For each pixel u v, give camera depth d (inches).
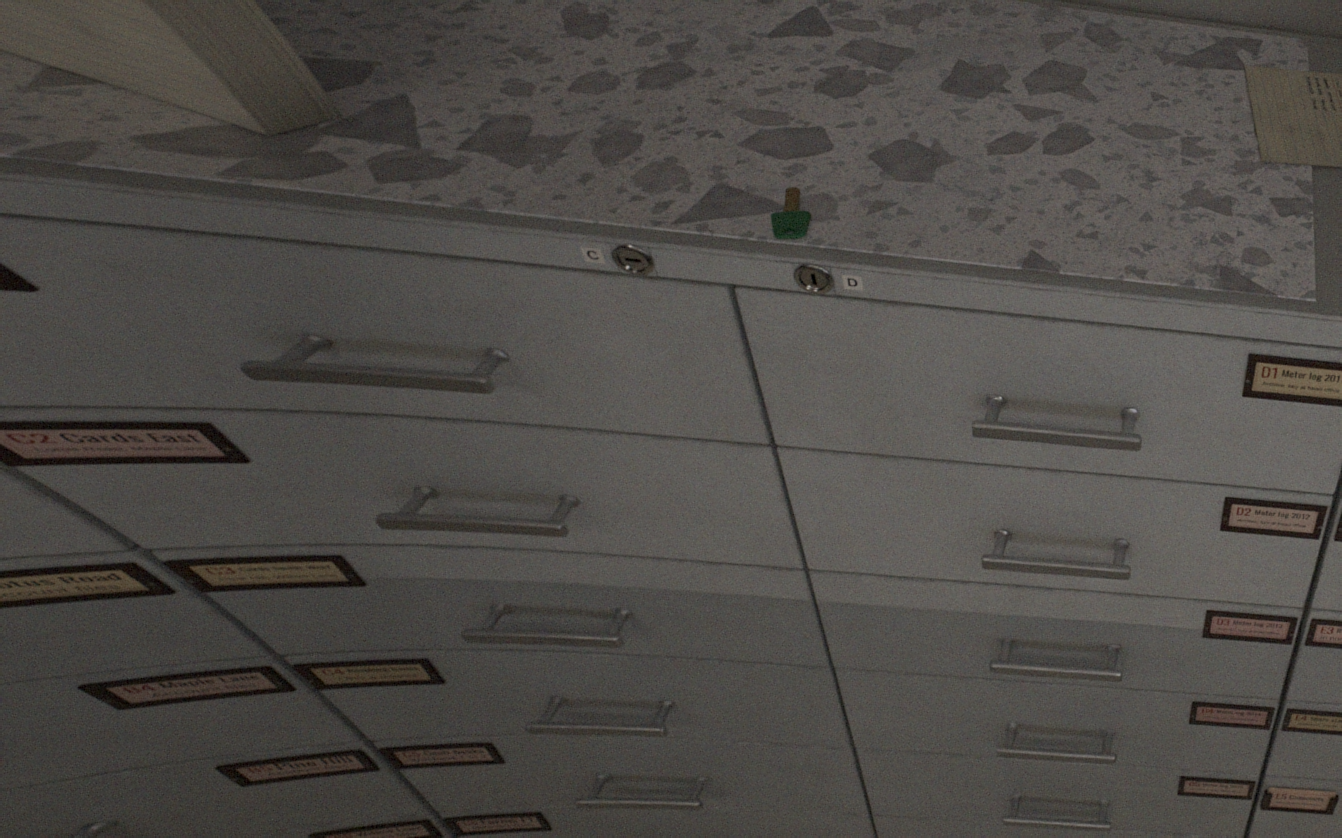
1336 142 33.81
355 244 26.26
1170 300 27.21
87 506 32.34
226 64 26.04
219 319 27.88
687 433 30.71
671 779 44.98
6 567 33.83
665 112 30.06
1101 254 27.97
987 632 37.56
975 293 27.11
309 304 27.54
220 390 29.51
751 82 31.78
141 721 39.57
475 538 33.98
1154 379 29.14
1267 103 34.94
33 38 27.22
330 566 34.69
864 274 26.72
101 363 28.83
